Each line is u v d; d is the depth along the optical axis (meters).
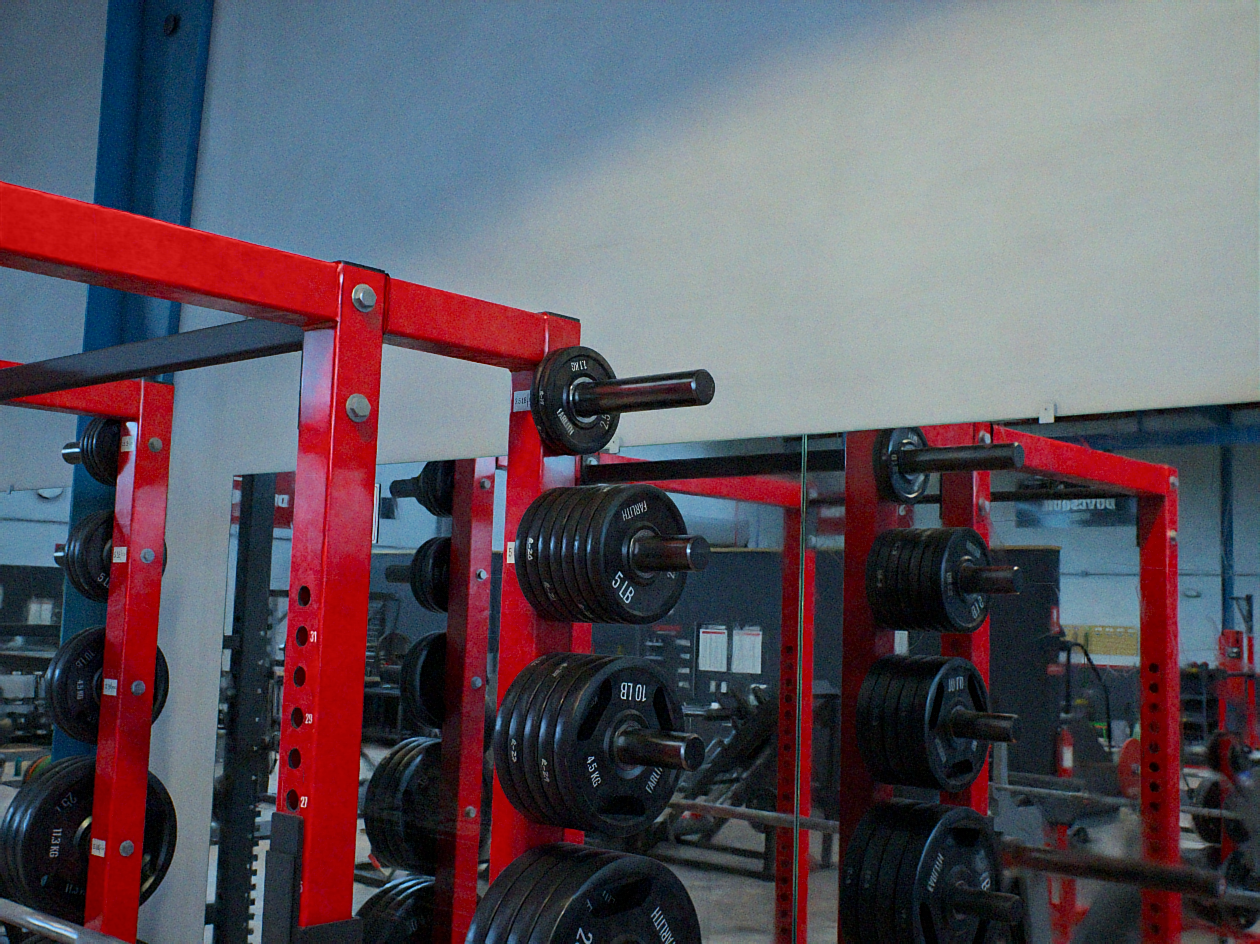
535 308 2.857
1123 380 2.020
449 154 3.091
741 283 2.506
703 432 2.530
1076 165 2.102
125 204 4.178
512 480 2.125
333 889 1.788
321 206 3.396
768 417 2.436
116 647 2.857
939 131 2.265
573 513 1.969
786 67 2.487
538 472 2.090
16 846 2.784
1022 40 2.183
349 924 1.794
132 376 2.251
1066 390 2.076
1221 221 1.950
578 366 2.089
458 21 3.116
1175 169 2.001
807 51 2.460
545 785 1.913
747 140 2.530
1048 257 2.117
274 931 1.766
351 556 1.831
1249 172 1.931
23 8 4.642
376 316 1.879
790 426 2.403
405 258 3.158
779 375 2.430
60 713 2.836
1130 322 2.022
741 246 2.515
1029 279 2.134
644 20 2.733
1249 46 1.949
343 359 1.836
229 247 1.721
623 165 2.731
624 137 2.737
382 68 3.287
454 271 3.040
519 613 2.086
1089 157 2.089
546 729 1.910
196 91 3.800
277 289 1.768
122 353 2.242
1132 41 2.063
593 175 2.784
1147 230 2.019
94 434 2.931
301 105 3.497
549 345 2.112
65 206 1.571
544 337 2.104
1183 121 2.000
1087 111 2.099
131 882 2.831
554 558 1.965
